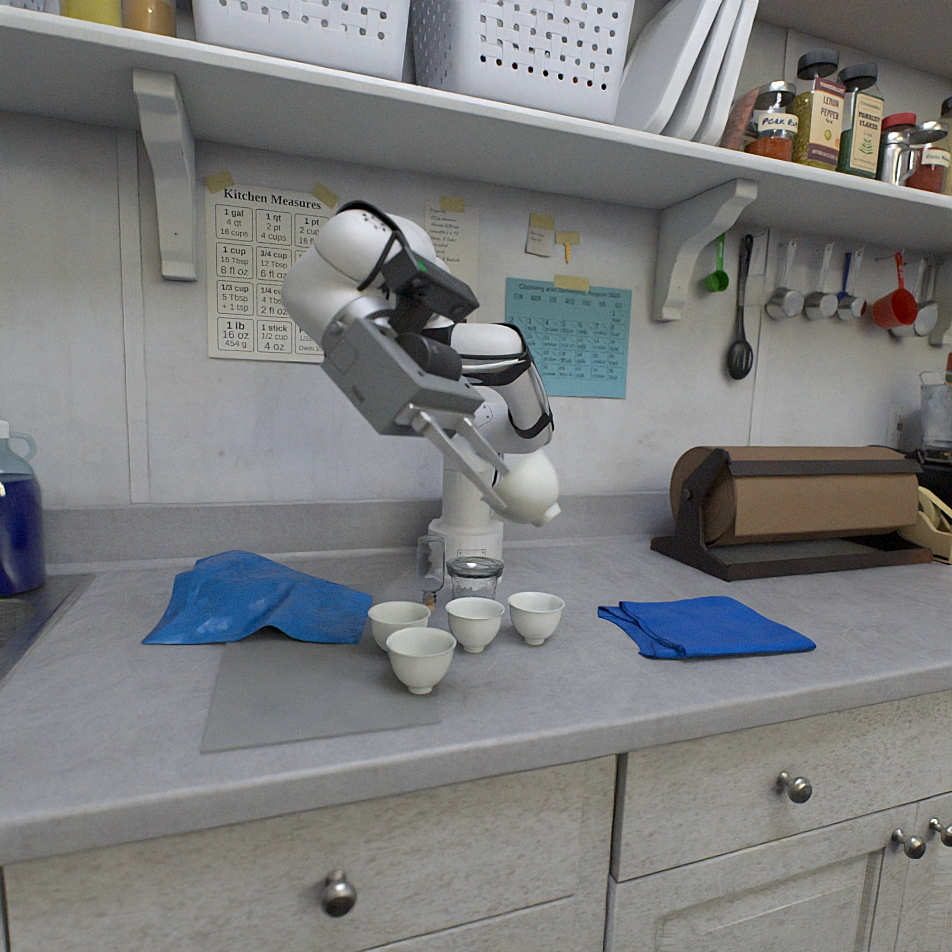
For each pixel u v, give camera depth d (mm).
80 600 824
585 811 619
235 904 499
